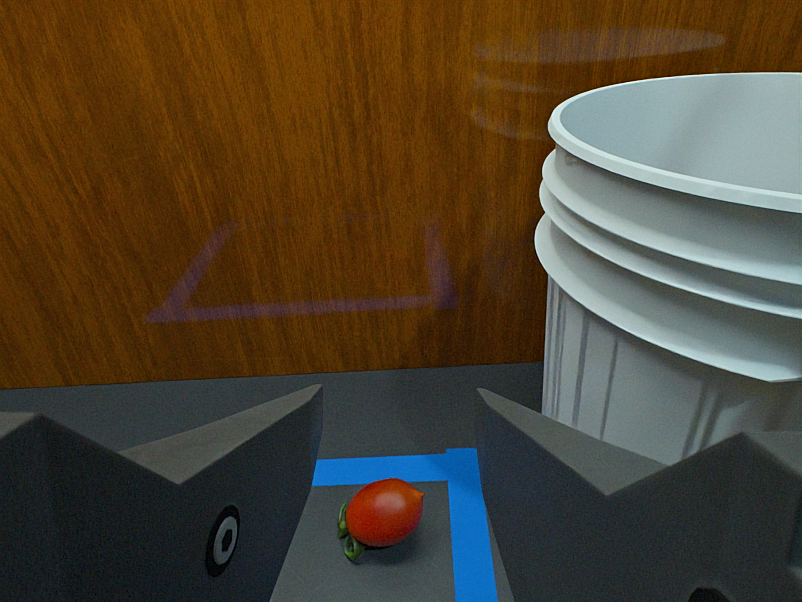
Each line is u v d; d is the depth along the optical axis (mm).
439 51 485
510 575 84
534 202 565
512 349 672
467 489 521
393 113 514
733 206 227
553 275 340
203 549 60
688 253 247
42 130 522
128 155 536
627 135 446
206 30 475
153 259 600
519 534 80
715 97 440
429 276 614
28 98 506
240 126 521
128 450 65
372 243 590
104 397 678
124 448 598
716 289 246
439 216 573
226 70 493
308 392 102
